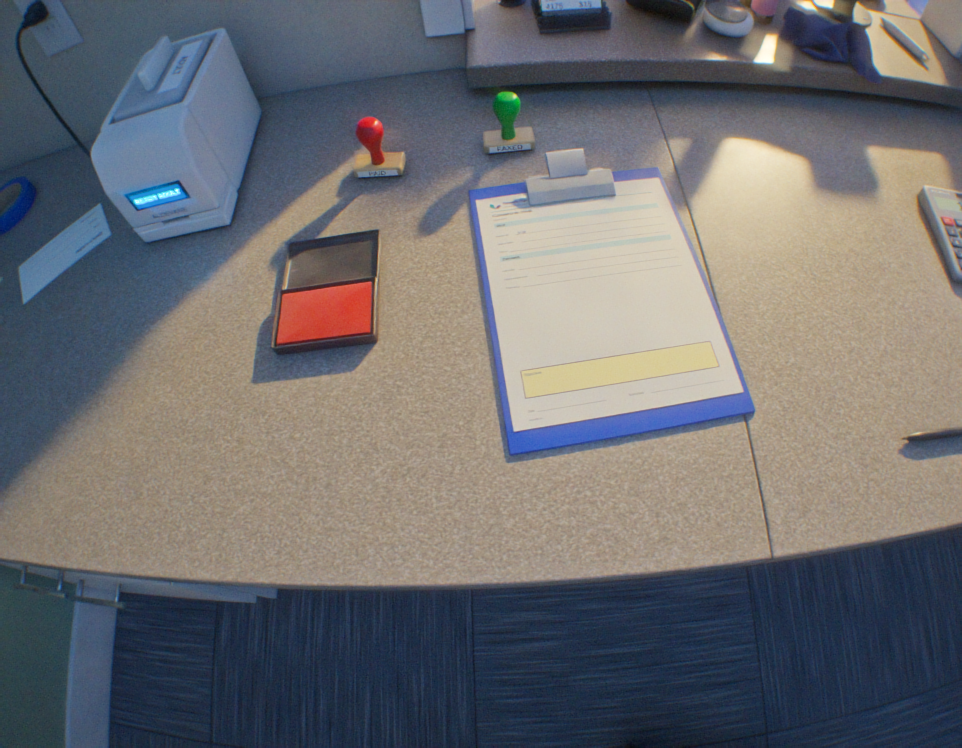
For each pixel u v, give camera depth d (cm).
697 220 58.2
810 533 42.3
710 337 50.9
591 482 45.9
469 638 107.0
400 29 68.0
